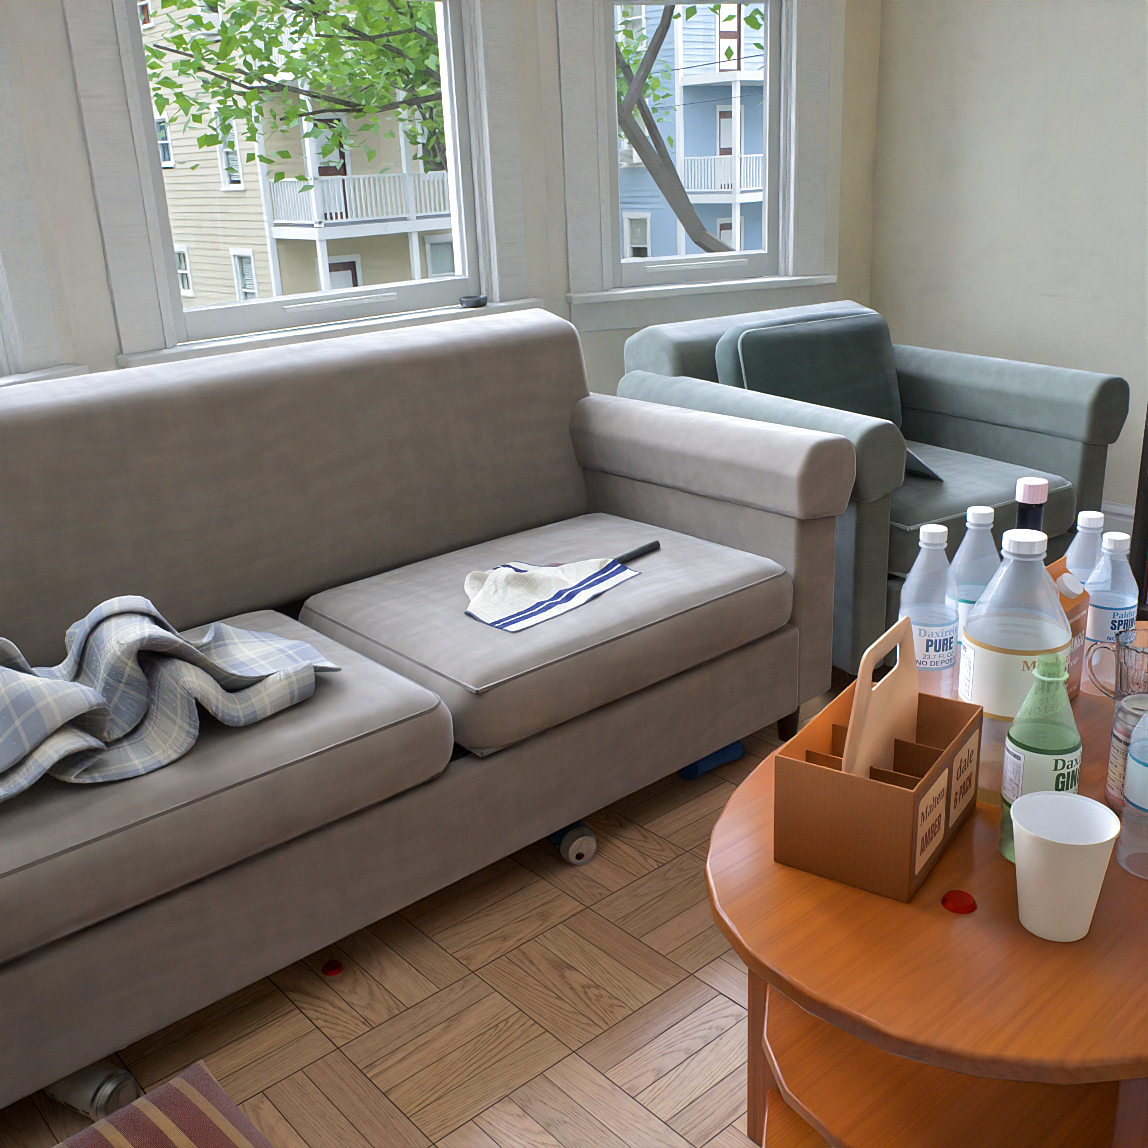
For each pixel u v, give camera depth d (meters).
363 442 2.273
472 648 1.840
